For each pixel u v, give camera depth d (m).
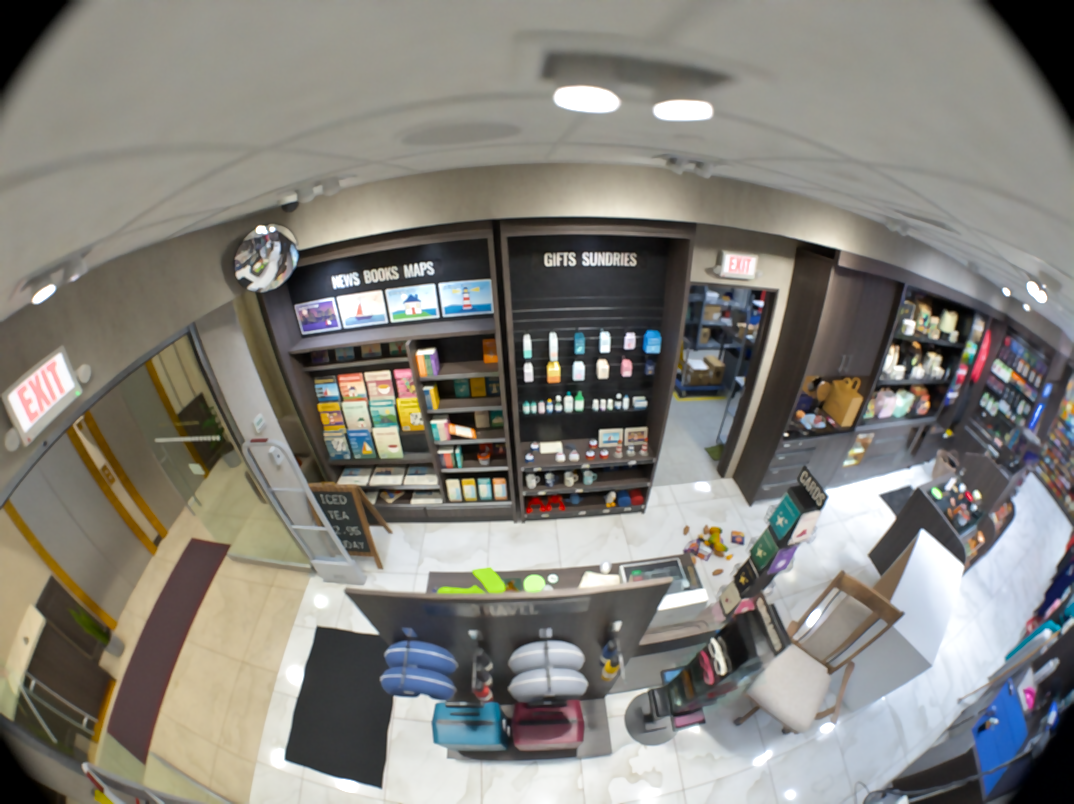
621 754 1.569
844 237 1.672
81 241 0.305
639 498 3.153
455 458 3.018
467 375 2.500
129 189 0.265
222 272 1.399
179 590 2.304
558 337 2.602
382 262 2.230
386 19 0.166
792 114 0.337
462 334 2.322
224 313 1.729
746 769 1.290
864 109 0.209
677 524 3.120
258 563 2.713
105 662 1.304
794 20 0.113
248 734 1.425
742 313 4.678
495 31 0.220
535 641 1.146
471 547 3.045
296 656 2.065
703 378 4.820
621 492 3.213
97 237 0.361
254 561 2.698
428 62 0.278
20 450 0.324
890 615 1.091
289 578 2.667
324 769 1.374
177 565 2.543
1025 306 1.236
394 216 1.663
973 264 1.111
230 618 2.215
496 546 3.049
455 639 1.126
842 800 0.793
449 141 0.775
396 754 1.567
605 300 2.451
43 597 0.854
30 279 0.222
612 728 1.728
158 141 0.195
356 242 1.845
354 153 0.733
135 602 2.014
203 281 1.266
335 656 2.120
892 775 0.721
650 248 2.247
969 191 0.225
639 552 2.908
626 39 0.230
